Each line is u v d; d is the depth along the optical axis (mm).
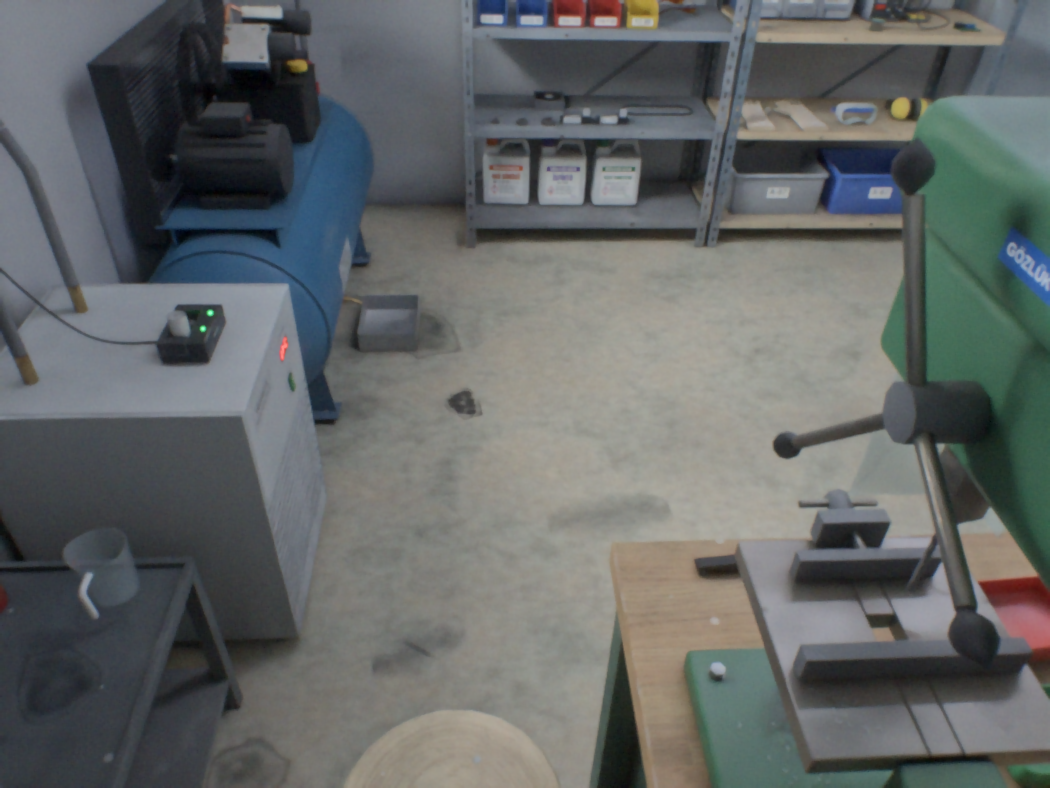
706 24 2959
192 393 1446
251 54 2227
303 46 2993
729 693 778
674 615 883
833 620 631
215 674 1635
